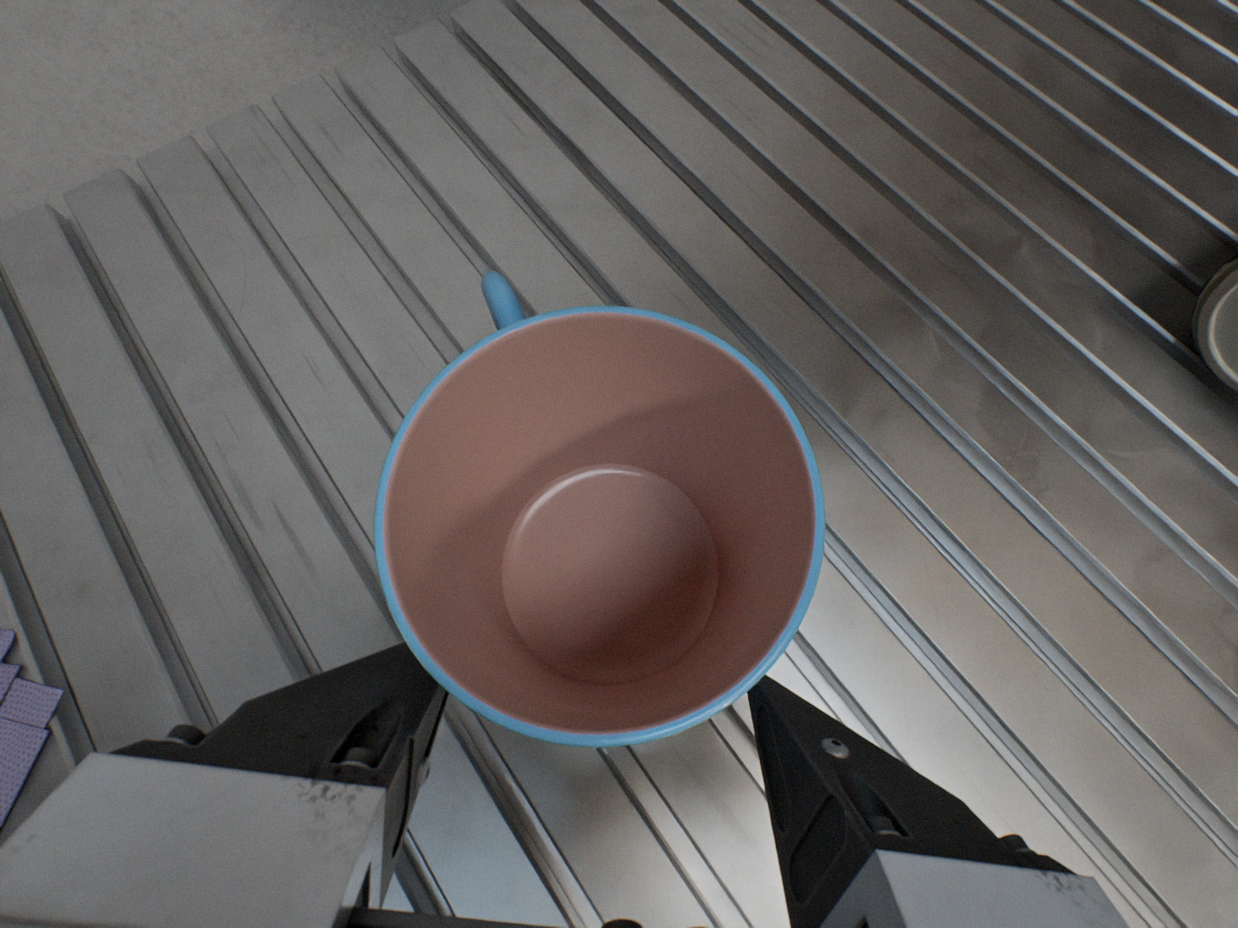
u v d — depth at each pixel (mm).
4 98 344
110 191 292
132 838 71
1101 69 327
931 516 238
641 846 197
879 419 252
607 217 289
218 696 212
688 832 198
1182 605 225
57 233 283
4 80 339
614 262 279
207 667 215
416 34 333
